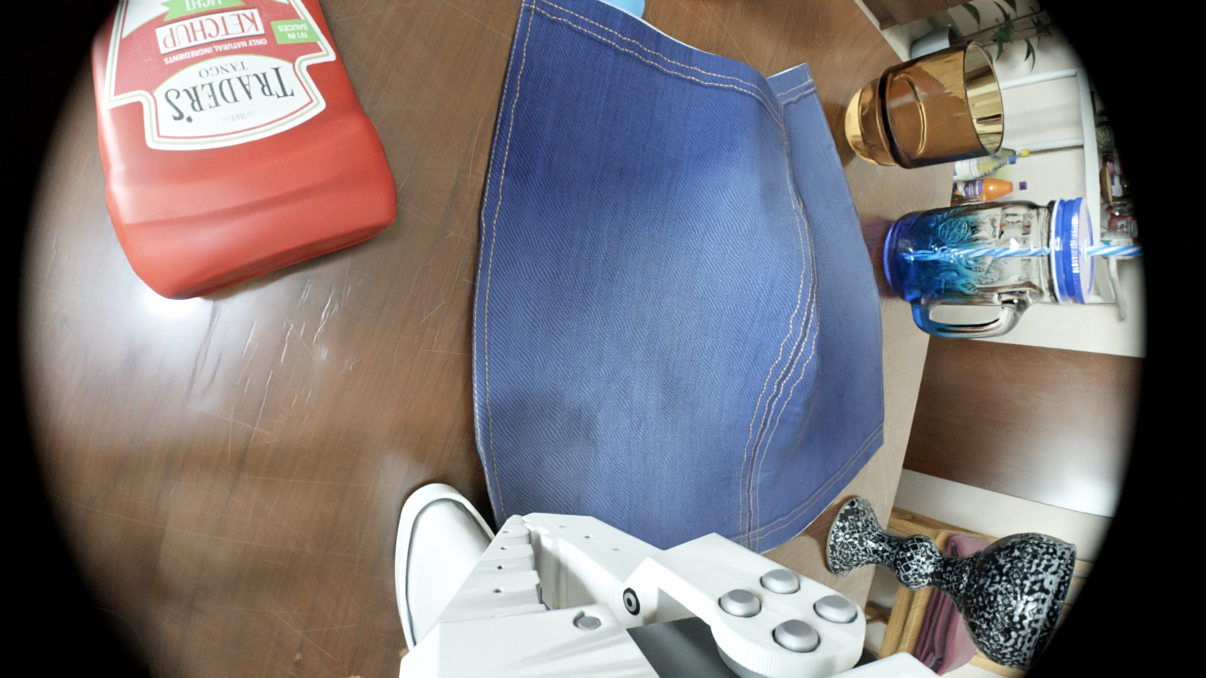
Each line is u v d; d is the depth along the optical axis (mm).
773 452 309
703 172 268
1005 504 1440
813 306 267
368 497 196
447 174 208
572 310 238
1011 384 1471
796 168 321
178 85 117
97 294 146
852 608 66
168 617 158
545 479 234
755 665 61
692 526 286
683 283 271
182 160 118
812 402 293
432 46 201
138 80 112
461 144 210
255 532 175
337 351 189
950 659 1085
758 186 268
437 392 209
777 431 299
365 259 193
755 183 267
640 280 258
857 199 365
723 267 273
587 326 243
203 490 166
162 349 158
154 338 156
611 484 255
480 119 214
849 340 358
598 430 249
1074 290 273
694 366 278
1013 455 1407
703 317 276
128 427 152
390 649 202
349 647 193
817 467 348
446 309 210
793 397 286
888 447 407
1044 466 1328
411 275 202
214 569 167
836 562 362
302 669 183
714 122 269
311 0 140
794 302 265
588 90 238
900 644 1160
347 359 191
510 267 221
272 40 131
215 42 121
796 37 323
